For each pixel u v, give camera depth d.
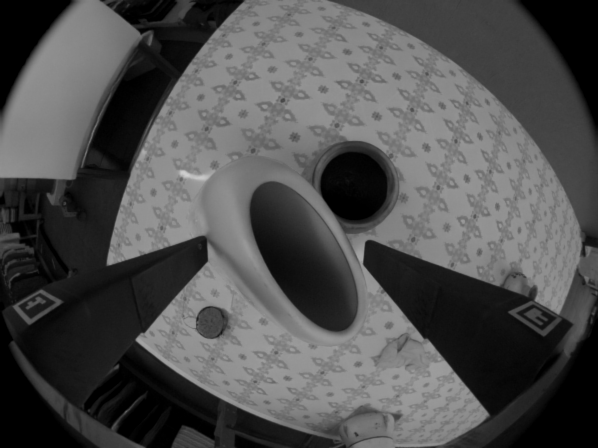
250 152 0.540
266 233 0.213
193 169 0.555
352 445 0.454
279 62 0.516
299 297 0.193
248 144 0.539
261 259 0.092
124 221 0.587
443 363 0.536
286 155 0.534
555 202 0.452
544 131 0.364
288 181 0.099
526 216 0.479
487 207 0.495
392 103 0.501
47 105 0.374
